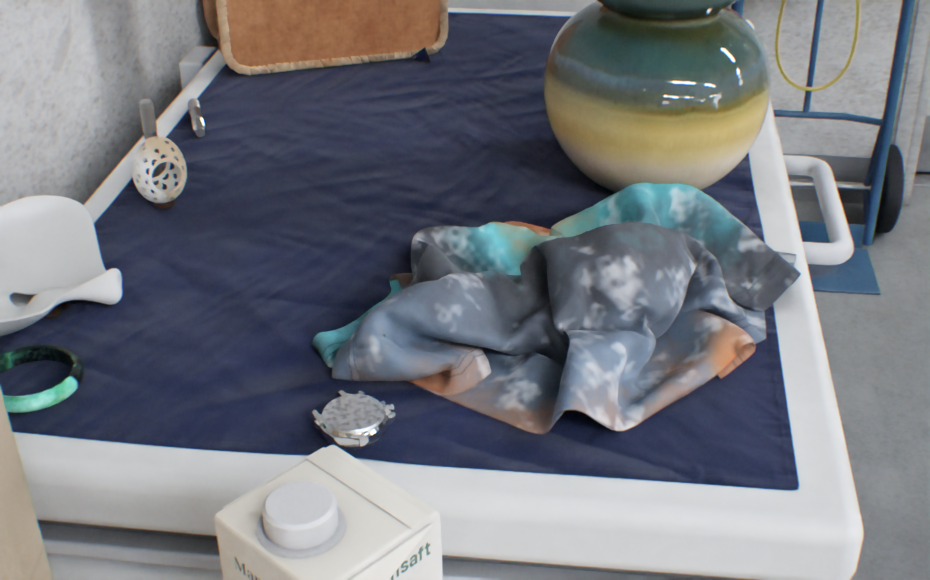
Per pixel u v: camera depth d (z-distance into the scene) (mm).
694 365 789
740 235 891
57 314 873
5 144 1087
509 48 1342
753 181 1057
